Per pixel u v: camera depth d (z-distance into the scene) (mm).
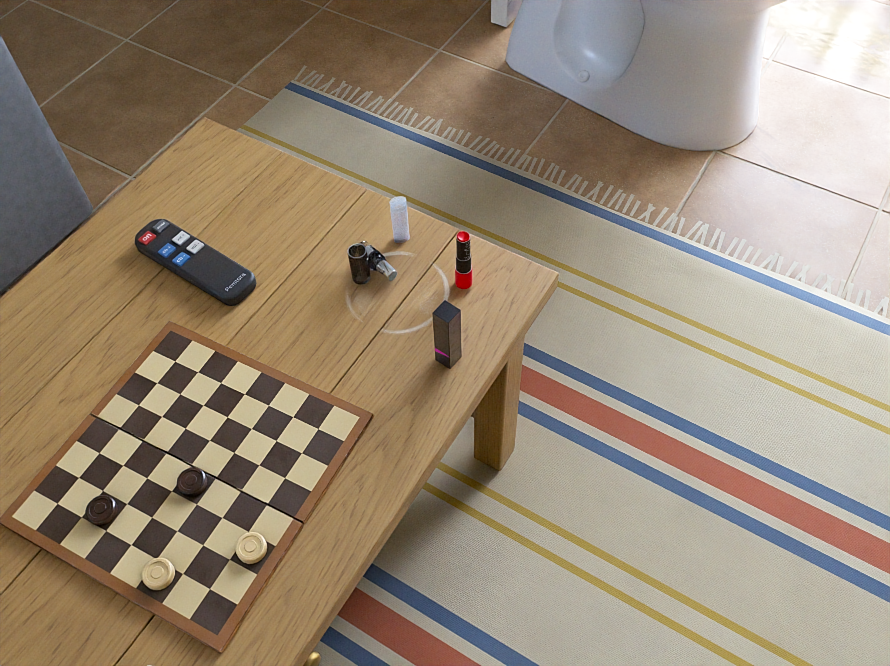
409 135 1760
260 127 1786
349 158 1726
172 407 885
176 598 769
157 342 933
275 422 871
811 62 1869
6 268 1520
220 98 1853
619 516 1268
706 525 1256
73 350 939
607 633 1170
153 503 823
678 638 1164
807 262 1544
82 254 1019
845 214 1609
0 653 752
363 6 2031
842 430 1341
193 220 1047
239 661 742
